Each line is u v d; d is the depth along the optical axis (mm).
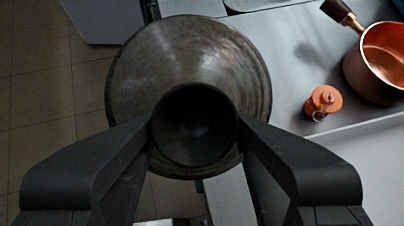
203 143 133
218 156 124
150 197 1233
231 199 389
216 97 122
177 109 131
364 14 546
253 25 521
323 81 477
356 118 451
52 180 69
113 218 100
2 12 1621
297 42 510
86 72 1481
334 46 510
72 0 1226
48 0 1675
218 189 394
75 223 67
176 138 131
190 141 134
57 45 1544
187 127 136
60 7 1657
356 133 425
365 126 411
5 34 1558
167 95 115
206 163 124
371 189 400
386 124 429
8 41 1540
